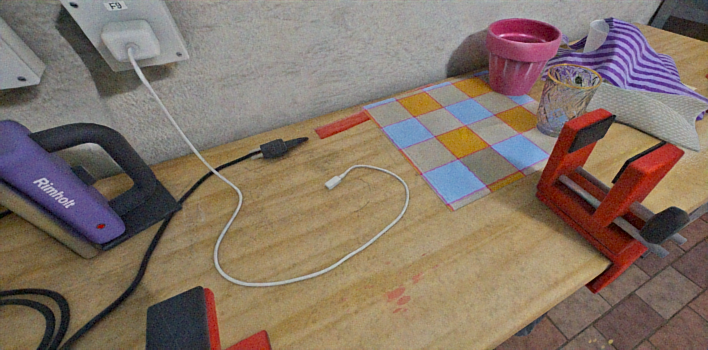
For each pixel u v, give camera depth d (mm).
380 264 399
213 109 534
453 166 526
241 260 404
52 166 339
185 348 210
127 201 436
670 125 568
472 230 436
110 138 388
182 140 540
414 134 589
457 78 744
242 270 394
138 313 358
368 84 655
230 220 445
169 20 390
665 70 644
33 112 430
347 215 456
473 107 653
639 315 1197
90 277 390
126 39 346
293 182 504
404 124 612
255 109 570
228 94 533
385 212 459
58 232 362
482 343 332
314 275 386
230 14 461
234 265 399
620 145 565
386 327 344
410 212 459
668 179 503
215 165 533
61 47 402
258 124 591
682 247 1408
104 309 355
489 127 603
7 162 313
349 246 419
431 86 714
